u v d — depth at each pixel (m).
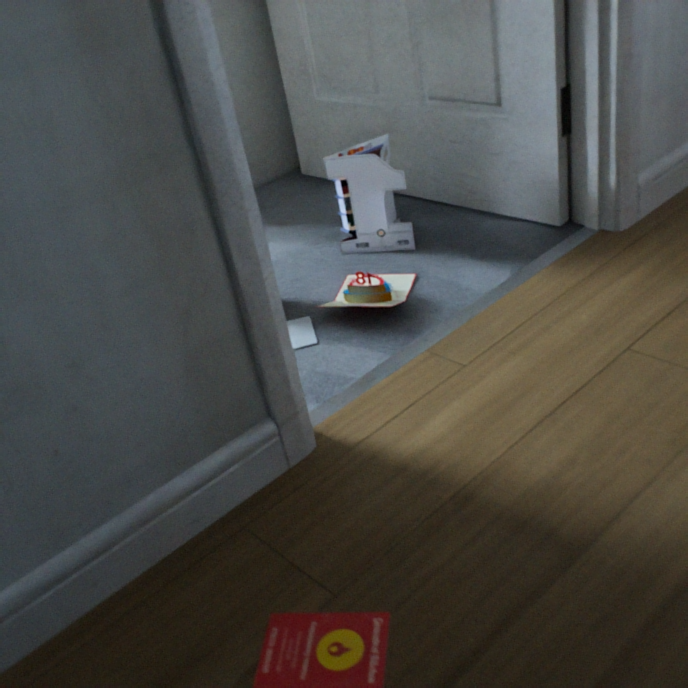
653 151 1.702
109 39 0.857
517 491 1.105
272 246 1.923
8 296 0.869
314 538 1.094
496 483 1.124
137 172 0.925
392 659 0.915
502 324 1.466
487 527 1.059
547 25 1.529
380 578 1.017
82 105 0.859
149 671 0.956
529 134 1.680
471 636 0.923
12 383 0.902
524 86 1.631
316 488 1.178
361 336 1.512
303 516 1.133
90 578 1.038
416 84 1.831
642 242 1.636
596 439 1.166
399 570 1.022
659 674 0.846
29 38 0.803
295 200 2.147
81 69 0.847
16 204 0.844
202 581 1.062
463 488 1.127
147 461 1.060
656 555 0.975
